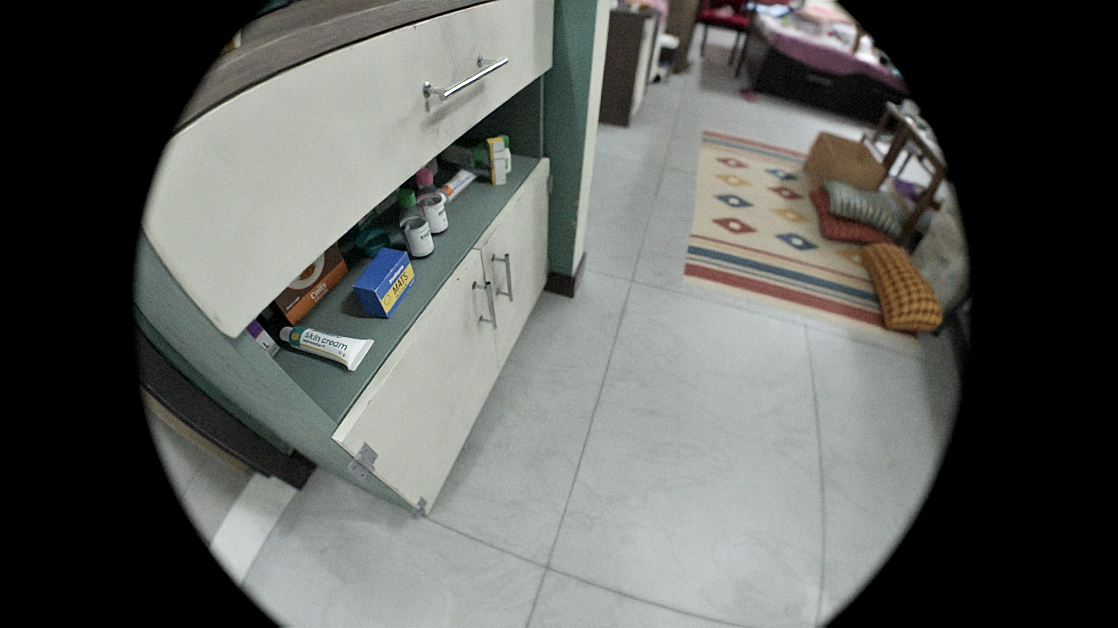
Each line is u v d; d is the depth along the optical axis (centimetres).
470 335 69.3
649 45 196.8
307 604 62.7
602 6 63.9
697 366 104.8
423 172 57.3
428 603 65.6
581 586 68.9
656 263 134.1
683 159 190.8
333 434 40.9
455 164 83.1
